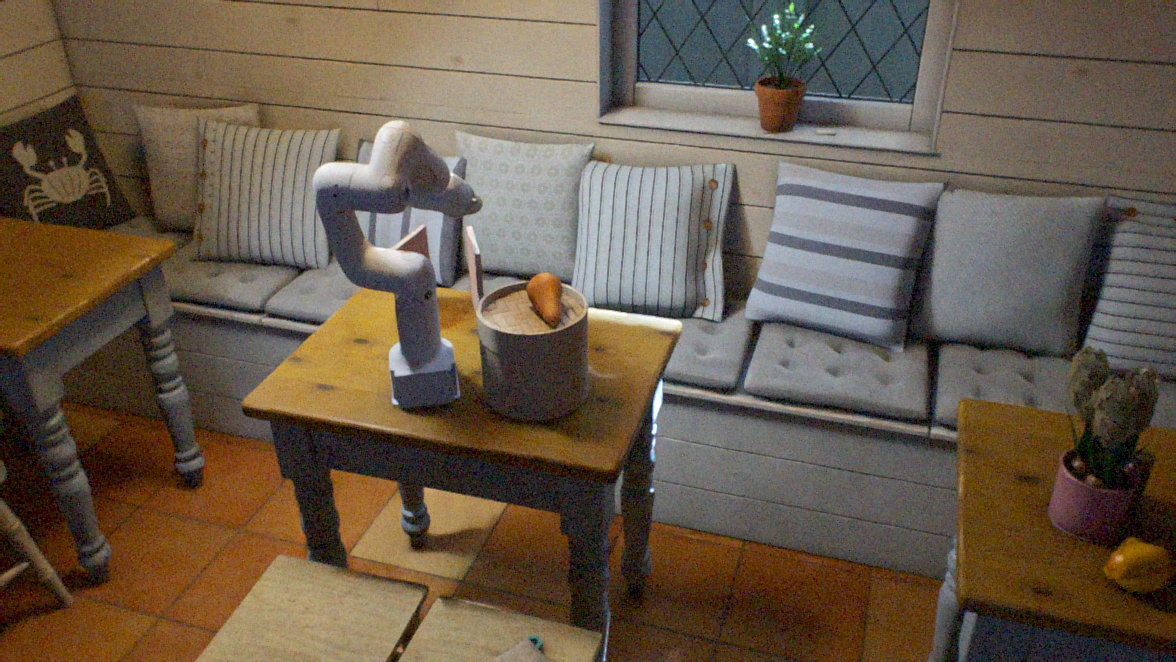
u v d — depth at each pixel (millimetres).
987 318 2443
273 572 1950
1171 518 1600
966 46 2318
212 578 2562
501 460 1782
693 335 2563
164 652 2354
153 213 3363
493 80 2733
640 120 2670
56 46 3101
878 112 2583
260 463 2971
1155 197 2354
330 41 2829
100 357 3103
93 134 3122
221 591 2522
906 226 2430
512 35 2651
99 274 2383
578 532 1864
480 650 1776
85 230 2602
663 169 2669
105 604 2488
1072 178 2391
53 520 2761
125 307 2463
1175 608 1435
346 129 2959
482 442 1794
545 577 2553
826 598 2480
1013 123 2371
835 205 2485
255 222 2882
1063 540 1559
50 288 2324
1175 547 1543
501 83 2730
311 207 2891
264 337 2840
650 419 2178
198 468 2833
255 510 2788
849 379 2383
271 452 3017
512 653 1733
